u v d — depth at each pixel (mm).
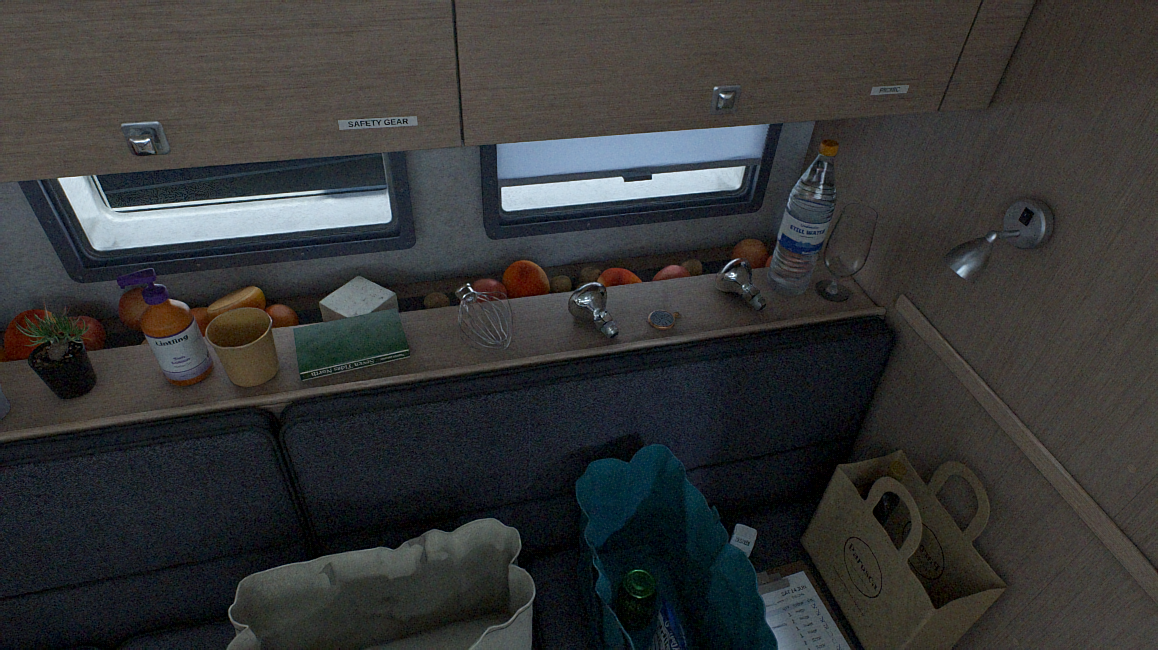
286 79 772
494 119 865
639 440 1285
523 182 1382
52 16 677
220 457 1062
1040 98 966
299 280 1434
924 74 982
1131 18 832
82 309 1352
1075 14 900
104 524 1081
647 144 1402
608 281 1417
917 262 1250
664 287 1382
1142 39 823
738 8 849
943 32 944
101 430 1037
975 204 1103
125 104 746
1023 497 1087
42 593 1141
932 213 1197
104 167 784
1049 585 1059
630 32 835
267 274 1405
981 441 1157
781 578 1366
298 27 740
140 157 787
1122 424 912
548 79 848
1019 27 970
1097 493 961
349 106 809
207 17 712
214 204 1447
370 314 1246
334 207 1453
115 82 730
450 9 767
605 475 1211
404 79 804
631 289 1372
